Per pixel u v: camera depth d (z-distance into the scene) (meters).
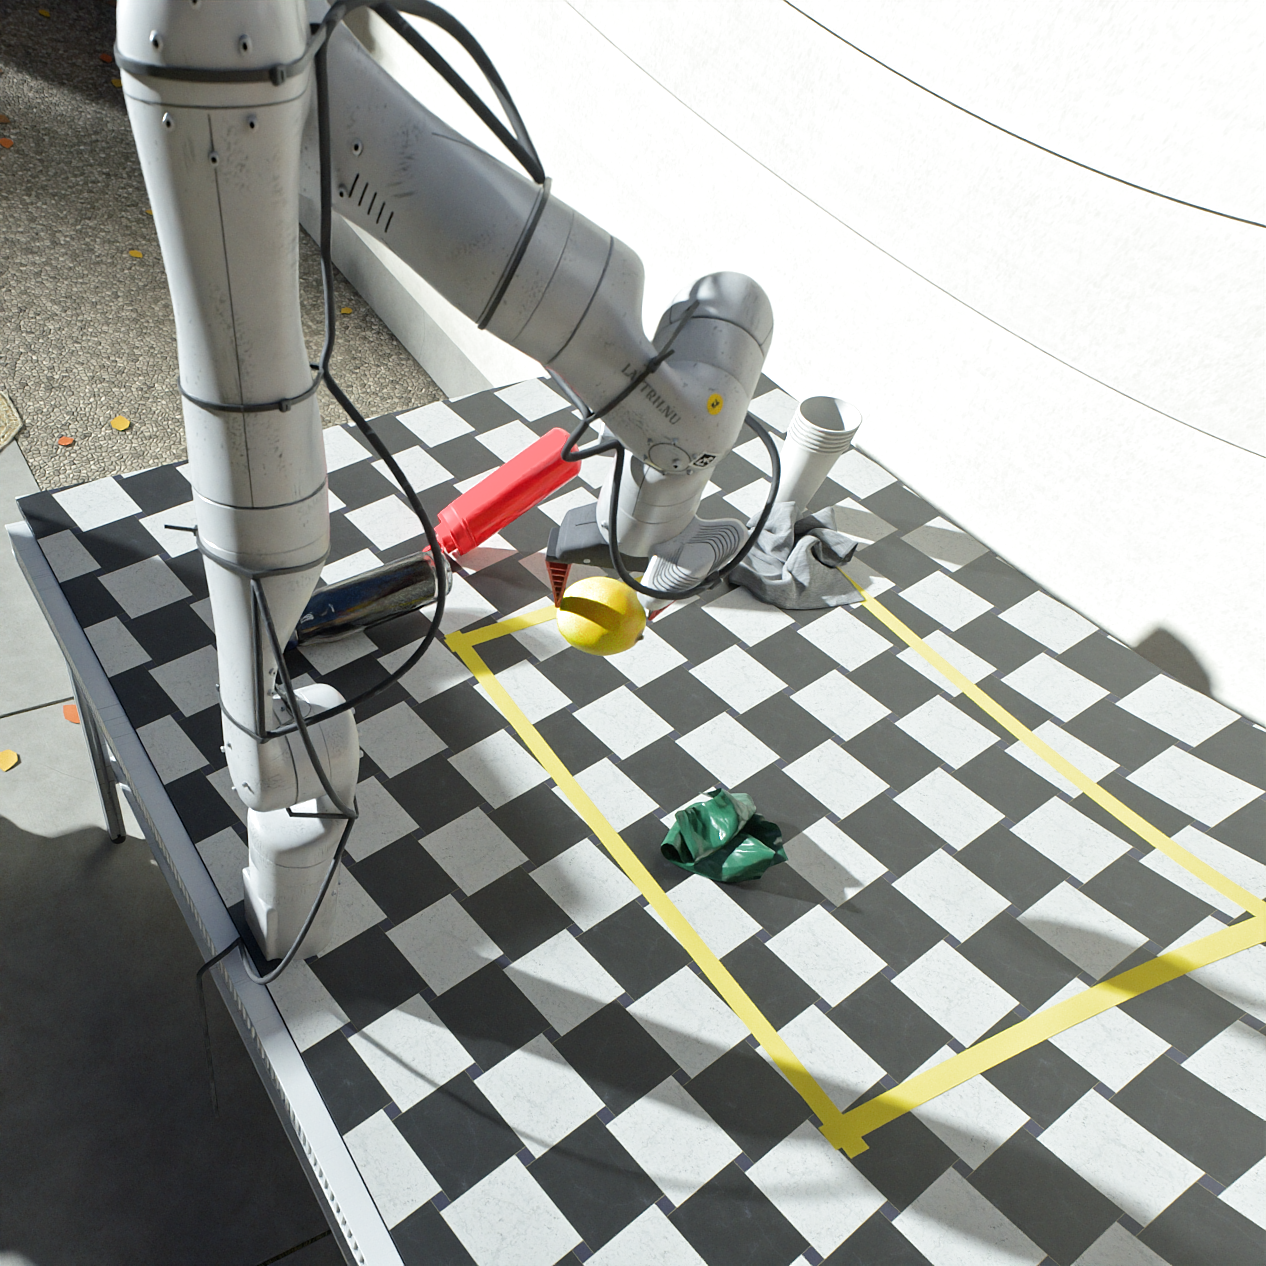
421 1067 0.981
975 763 1.271
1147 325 1.489
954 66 1.624
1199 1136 1.008
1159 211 1.471
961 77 1.618
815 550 1.459
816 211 1.841
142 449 2.835
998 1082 1.022
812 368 1.923
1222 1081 1.044
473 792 1.187
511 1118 0.959
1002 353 1.636
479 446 1.585
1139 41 1.474
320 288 3.403
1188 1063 1.052
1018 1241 0.933
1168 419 1.495
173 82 0.488
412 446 1.572
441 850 1.135
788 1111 0.986
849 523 1.537
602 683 1.307
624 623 0.965
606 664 1.328
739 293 0.586
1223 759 1.297
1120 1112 1.015
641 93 2.115
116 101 3.995
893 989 1.074
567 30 2.256
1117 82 1.488
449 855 1.131
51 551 1.369
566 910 1.100
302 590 0.682
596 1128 0.960
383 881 1.104
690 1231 0.912
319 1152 0.929
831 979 1.076
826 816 1.205
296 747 0.779
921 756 1.272
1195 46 1.439
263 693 0.712
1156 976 1.108
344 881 1.100
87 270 3.338
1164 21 1.458
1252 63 1.407
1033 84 1.552
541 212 0.547
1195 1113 1.021
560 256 0.553
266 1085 1.552
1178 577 1.520
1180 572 1.517
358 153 0.558
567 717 1.268
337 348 3.207
